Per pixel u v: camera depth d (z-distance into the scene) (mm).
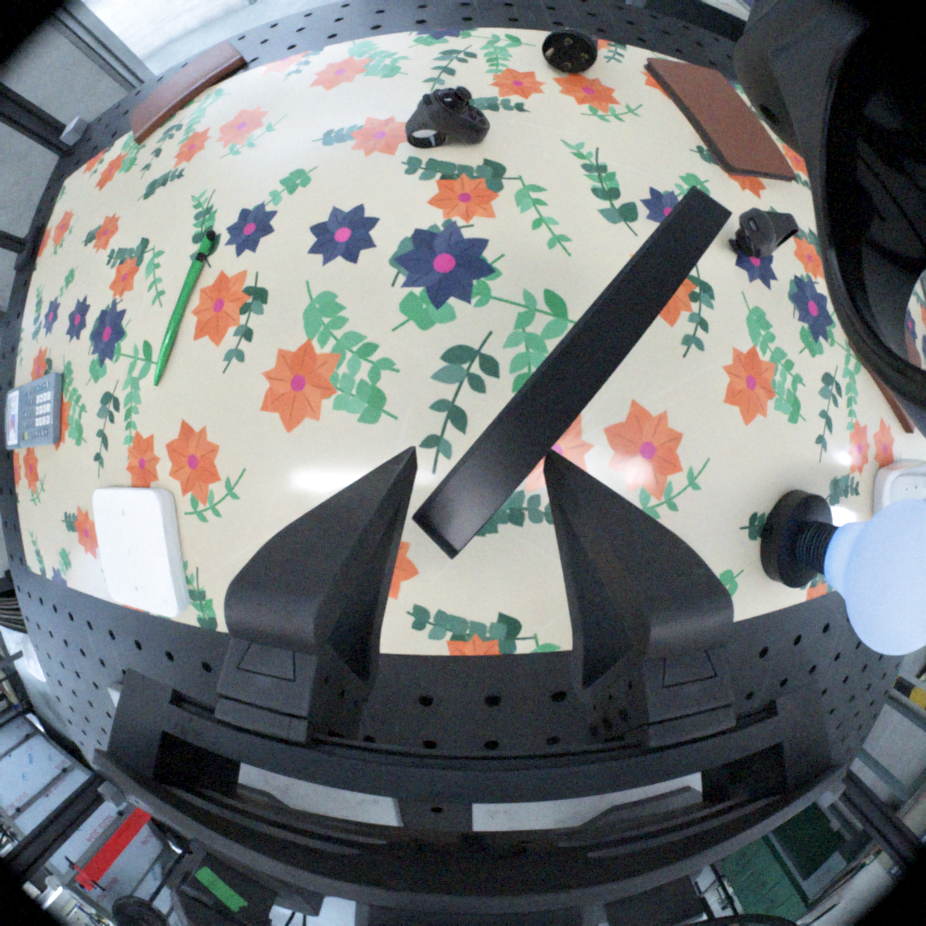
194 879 141
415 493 251
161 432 256
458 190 236
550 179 232
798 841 706
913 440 227
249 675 57
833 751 259
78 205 244
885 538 116
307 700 55
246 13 871
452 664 259
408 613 257
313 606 61
